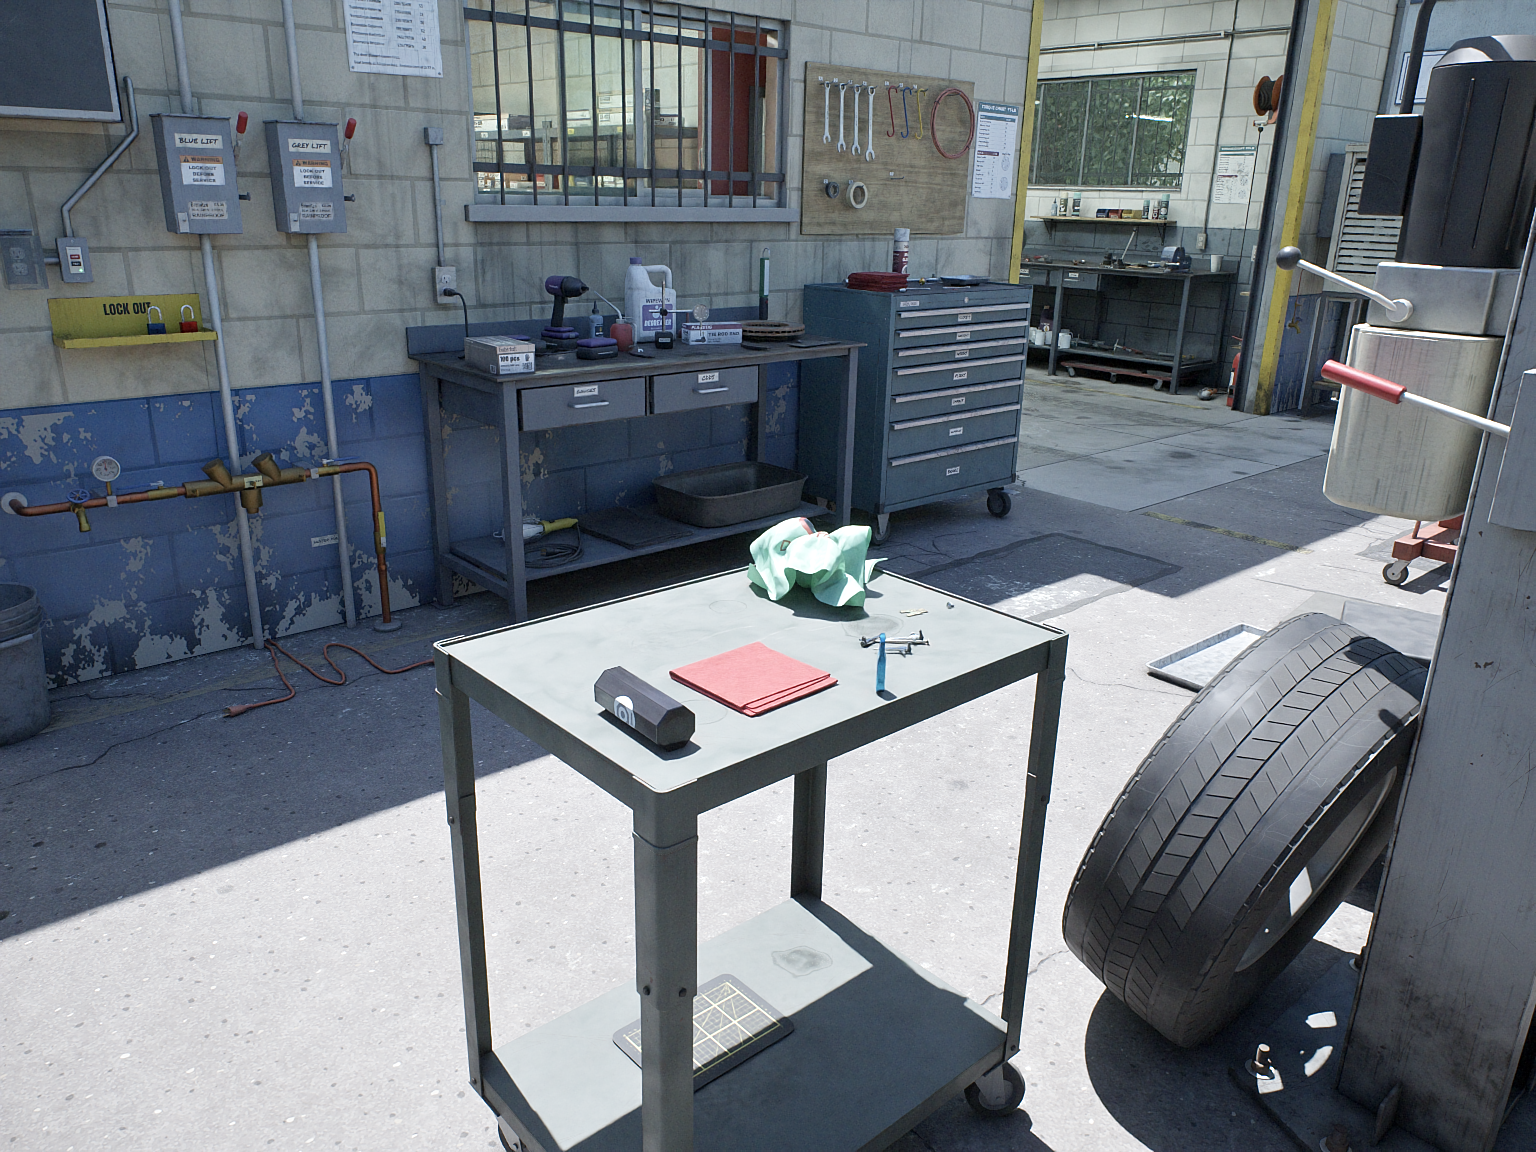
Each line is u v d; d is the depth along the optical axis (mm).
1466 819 1641
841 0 4549
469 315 3843
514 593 3556
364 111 3446
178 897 2348
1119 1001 2108
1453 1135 1748
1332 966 2191
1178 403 8376
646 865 1168
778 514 4427
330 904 2337
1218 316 9056
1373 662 1755
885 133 4871
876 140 4847
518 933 2260
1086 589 4332
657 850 1145
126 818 2633
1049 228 10051
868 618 1616
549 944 2229
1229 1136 1809
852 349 4269
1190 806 1672
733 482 4689
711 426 4673
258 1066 1905
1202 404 8358
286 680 3362
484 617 3906
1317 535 5112
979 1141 1788
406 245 3639
